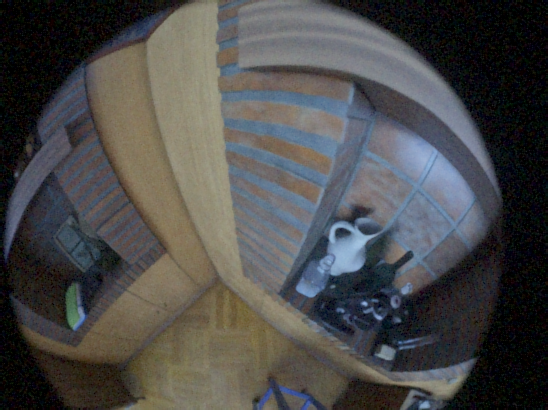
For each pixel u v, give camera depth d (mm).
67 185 206
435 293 334
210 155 331
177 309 1252
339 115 105
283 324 1009
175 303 1176
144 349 1035
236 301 1401
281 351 1127
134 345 929
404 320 450
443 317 215
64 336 255
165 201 643
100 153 269
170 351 1073
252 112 164
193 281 1229
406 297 515
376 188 408
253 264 549
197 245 1025
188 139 342
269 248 386
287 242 318
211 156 331
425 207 284
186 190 608
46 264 293
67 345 269
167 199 646
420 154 210
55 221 323
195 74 164
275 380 947
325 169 161
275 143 181
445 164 146
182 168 492
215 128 255
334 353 690
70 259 492
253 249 465
